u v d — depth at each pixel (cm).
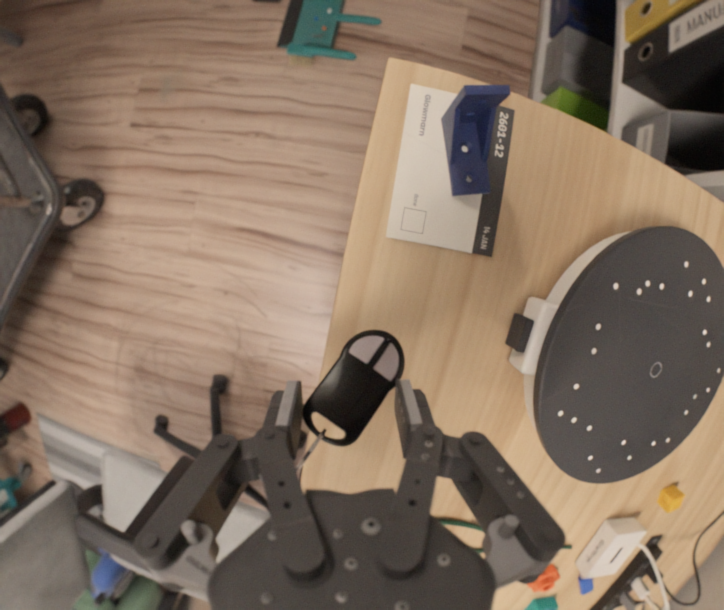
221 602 6.5
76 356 101.0
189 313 97.1
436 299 20.9
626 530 24.1
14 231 62.1
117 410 105.7
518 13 75.3
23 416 103.2
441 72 17.7
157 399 104.2
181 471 57.9
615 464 20.0
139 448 109.4
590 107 66.7
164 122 83.6
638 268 16.7
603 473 20.1
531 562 8.0
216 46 78.5
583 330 17.6
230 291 95.6
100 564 86.2
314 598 6.9
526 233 19.9
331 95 83.0
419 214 19.7
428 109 18.2
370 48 79.6
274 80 81.7
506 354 21.8
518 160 18.9
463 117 16.9
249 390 102.8
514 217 19.7
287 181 88.6
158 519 8.4
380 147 18.8
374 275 20.6
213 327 98.1
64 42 74.1
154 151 85.6
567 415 18.9
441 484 24.3
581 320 17.4
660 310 17.3
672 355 18.0
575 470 19.9
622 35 39.1
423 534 8.0
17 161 57.8
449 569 7.6
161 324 98.0
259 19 76.7
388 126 18.5
